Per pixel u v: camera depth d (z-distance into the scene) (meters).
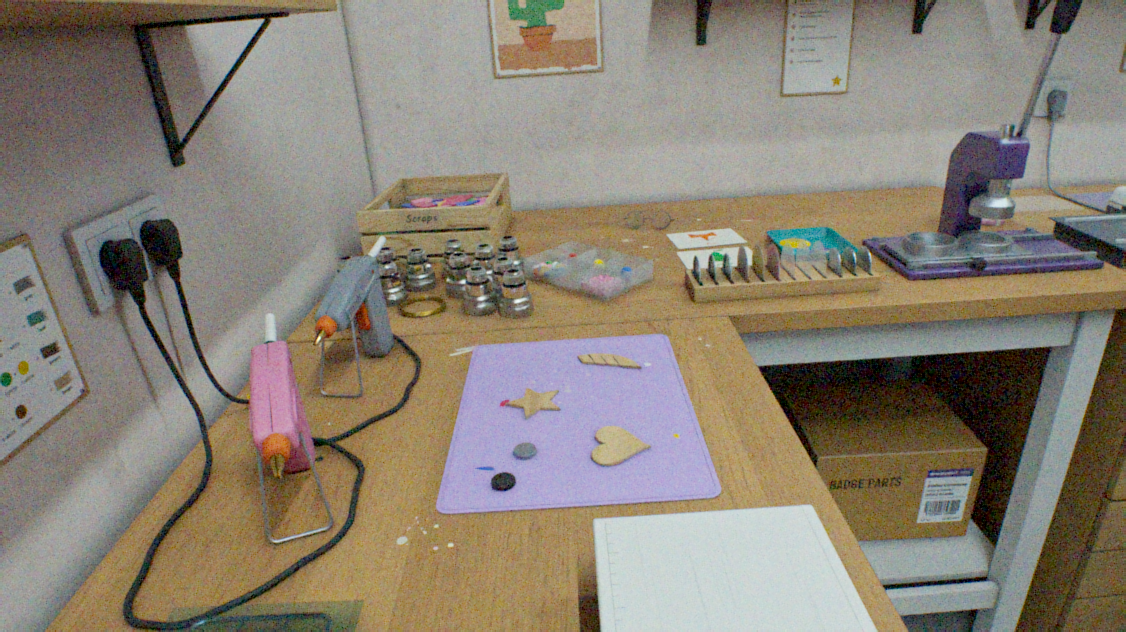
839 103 1.557
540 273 1.182
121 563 0.596
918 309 1.015
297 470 0.706
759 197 1.618
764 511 0.513
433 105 1.543
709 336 0.948
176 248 0.726
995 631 1.366
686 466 0.678
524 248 1.363
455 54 1.498
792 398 1.592
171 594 0.559
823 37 1.493
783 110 1.562
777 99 1.552
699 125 1.573
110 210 0.669
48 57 0.592
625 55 1.506
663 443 0.717
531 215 1.590
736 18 1.478
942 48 1.510
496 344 0.962
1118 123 1.585
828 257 1.096
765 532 0.492
